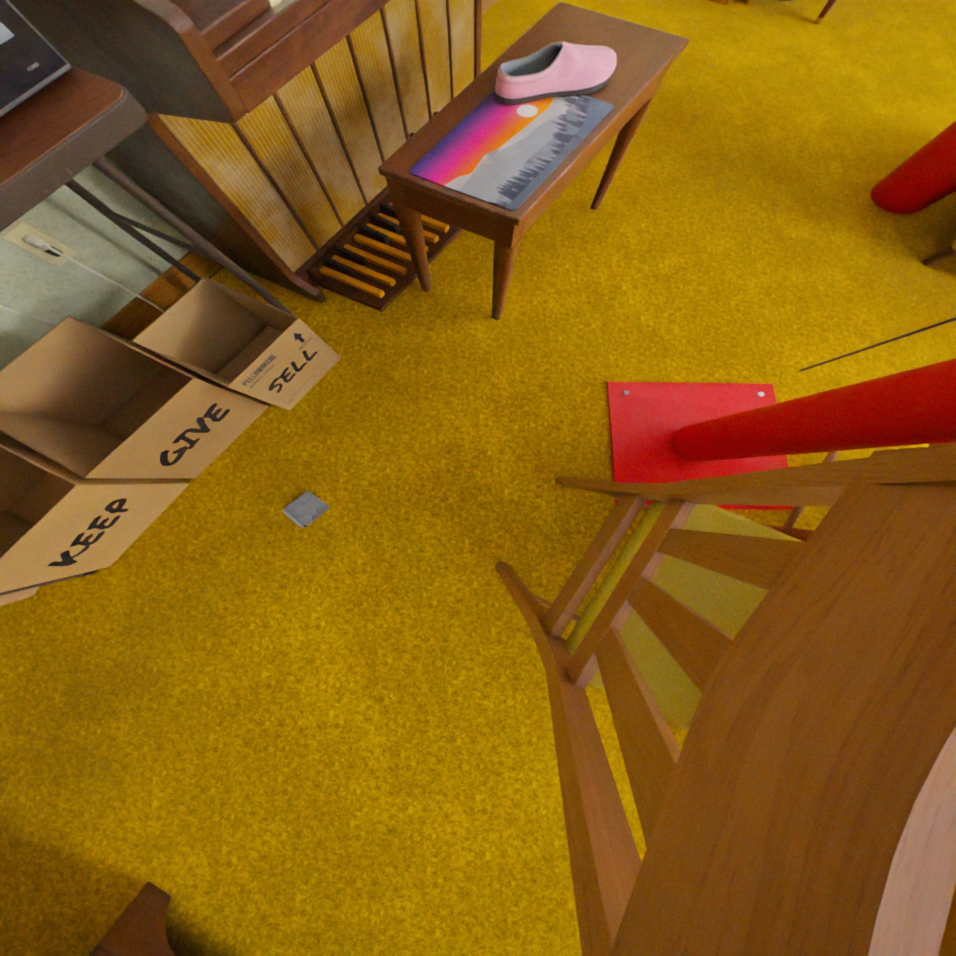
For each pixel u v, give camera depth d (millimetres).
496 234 749
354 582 961
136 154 730
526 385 1090
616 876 201
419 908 796
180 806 847
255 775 859
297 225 984
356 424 1067
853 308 1139
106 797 853
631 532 983
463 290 1173
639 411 1053
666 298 1156
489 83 750
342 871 813
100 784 859
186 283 1166
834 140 1303
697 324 1132
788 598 185
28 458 757
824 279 1165
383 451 1046
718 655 213
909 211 1206
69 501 745
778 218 1225
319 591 957
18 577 762
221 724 886
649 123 1334
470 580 959
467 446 1047
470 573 963
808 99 1352
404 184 729
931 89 1356
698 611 519
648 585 396
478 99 739
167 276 1105
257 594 957
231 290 875
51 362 865
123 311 1070
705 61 1406
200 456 985
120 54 471
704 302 1151
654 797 189
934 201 1163
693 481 428
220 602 953
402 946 781
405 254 1106
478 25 1020
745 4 1477
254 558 979
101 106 400
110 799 852
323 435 1060
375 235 1110
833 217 1223
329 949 781
